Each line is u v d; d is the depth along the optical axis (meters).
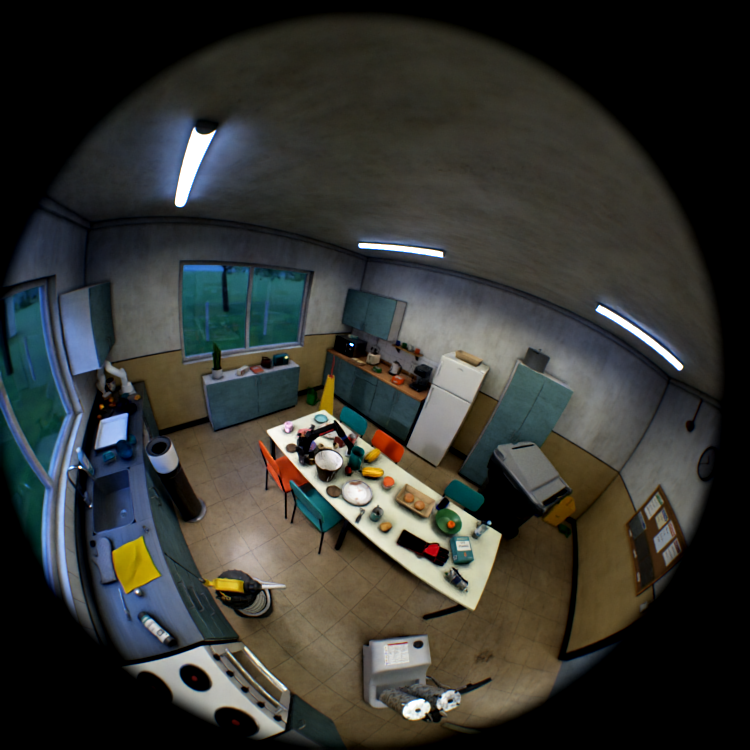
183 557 0.858
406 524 1.348
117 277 1.106
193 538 1.277
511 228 0.816
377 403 3.495
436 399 2.774
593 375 1.702
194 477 1.870
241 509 1.768
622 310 0.752
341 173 0.768
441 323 3.113
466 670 0.492
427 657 0.586
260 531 1.626
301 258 2.793
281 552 1.498
